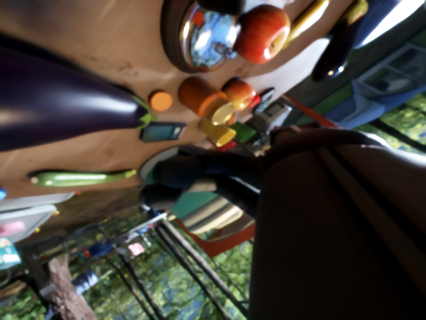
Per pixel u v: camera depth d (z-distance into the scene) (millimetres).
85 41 143
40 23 120
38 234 2066
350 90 5041
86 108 132
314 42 374
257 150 2440
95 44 149
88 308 3721
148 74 207
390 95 4731
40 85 104
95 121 147
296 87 2659
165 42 176
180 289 15217
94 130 159
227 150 66
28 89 99
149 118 214
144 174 455
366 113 5230
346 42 358
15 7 107
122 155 344
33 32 122
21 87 96
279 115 2297
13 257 891
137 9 144
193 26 154
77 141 240
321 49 428
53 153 235
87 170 321
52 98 110
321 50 434
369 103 5134
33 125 109
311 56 432
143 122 211
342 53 371
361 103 5171
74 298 3660
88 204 2132
